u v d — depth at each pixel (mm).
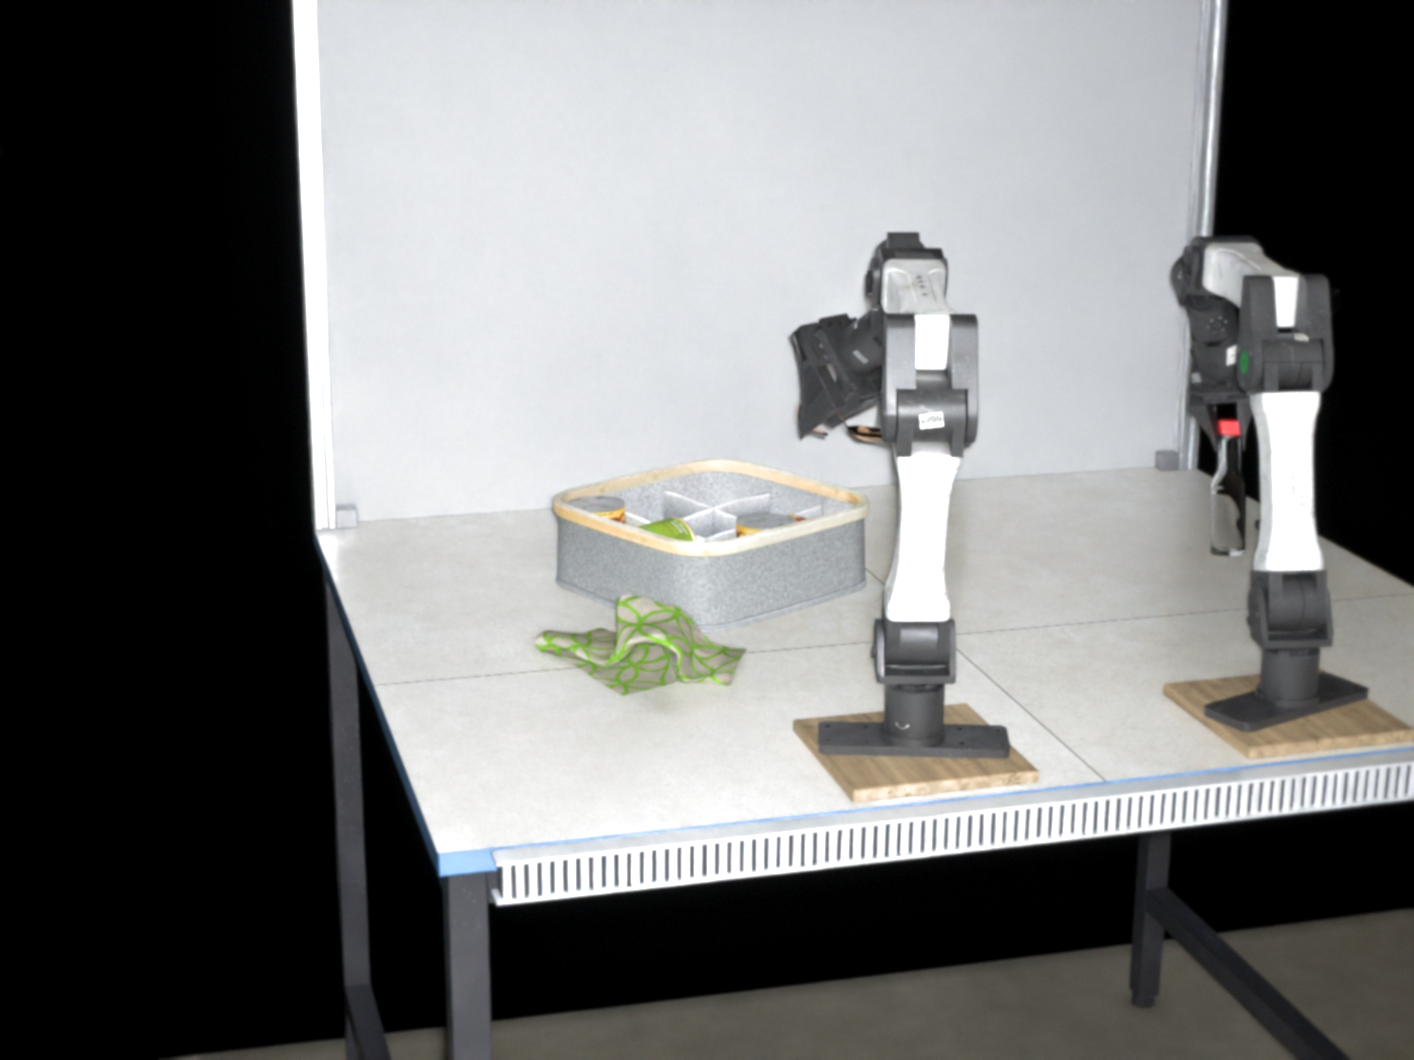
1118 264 3426
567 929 3695
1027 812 2285
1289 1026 3259
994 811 2270
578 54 3121
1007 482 3445
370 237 3114
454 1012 2217
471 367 3202
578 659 2668
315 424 3134
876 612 2849
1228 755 2399
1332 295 3047
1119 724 2484
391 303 3147
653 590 2794
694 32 3155
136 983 3532
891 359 2211
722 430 3329
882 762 2340
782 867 2224
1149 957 3733
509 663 2661
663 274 3240
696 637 2669
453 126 3102
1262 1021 3337
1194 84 3379
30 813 2760
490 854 2169
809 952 3822
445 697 2552
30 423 3254
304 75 3007
